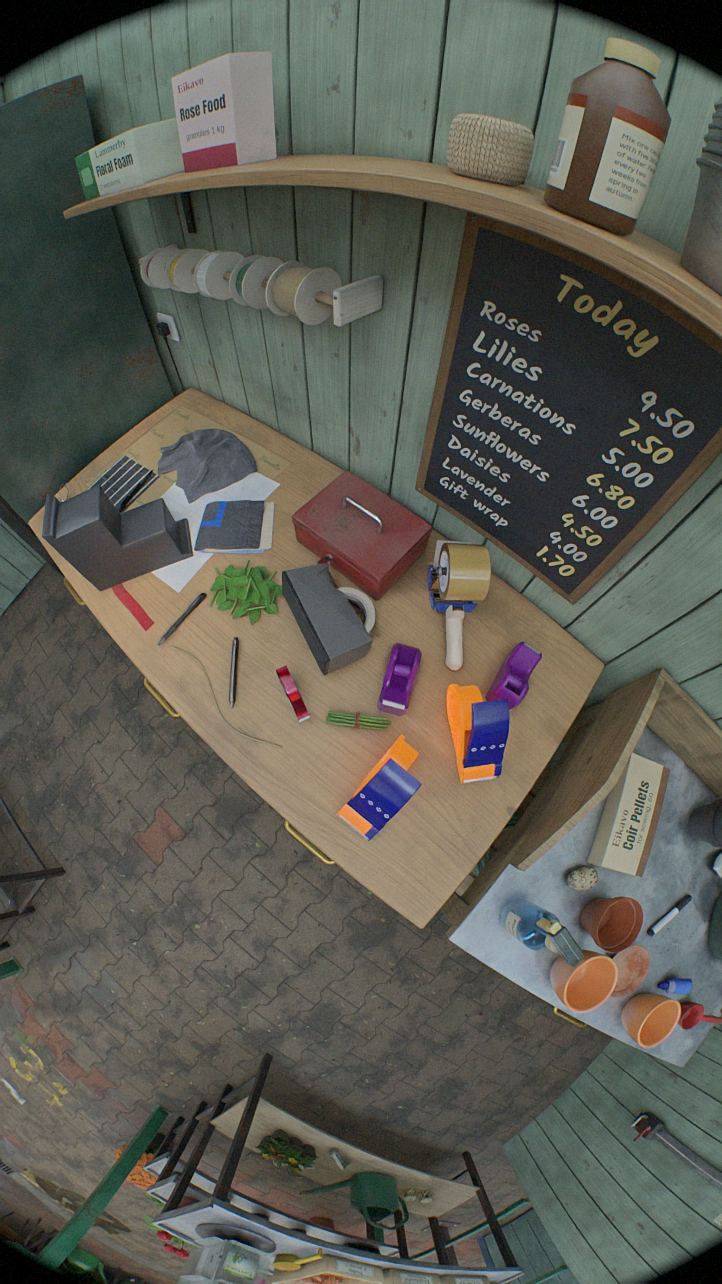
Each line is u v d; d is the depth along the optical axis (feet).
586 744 2.503
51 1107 2.769
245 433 3.092
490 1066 3.770
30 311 1.650
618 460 1.402
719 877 2.145
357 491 2.552
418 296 1.412
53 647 5.533
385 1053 3.885
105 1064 3.433
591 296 0.921
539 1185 1.885
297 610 2.365
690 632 1.785
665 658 2.064
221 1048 3.801
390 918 4.555
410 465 2.465
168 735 5.194
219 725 2.343
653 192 0.446
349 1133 3.324
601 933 2.025
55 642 5.559
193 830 4.819
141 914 4.396
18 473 2.588
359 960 4.360
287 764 2.287
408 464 2.469
